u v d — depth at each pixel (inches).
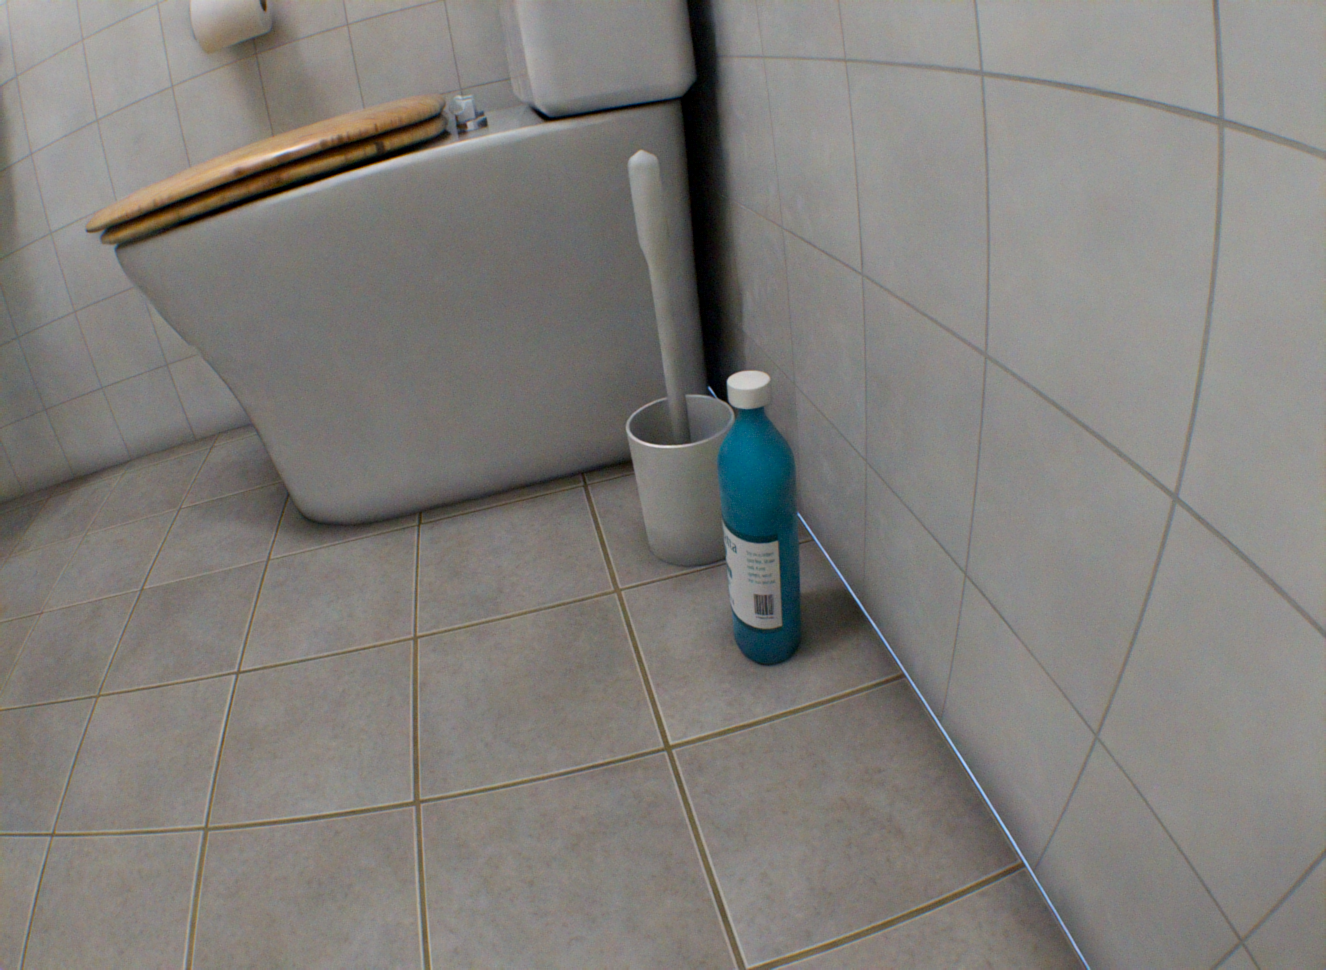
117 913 17.31
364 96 40.51
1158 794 11.14
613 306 32.34
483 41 40.53
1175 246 8.95
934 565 19.99
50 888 17.71
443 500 35.68
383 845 20.17
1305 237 6.41
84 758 23.35
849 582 27.17
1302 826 7.22
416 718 24.74
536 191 27.48
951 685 20.13
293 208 25.22
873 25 15.35
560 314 31.84
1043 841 15.66
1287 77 5.74
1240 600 8.88
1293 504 7.58
